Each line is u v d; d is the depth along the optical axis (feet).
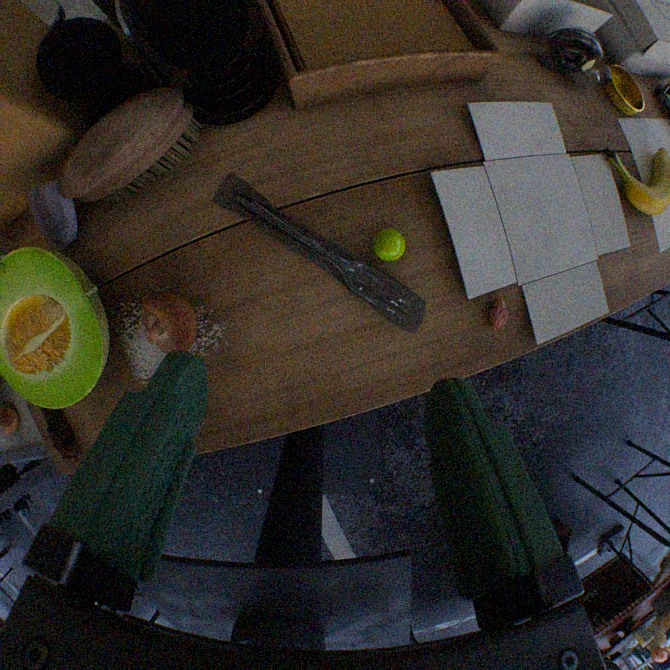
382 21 0.589
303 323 0.835
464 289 0.841
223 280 0.805
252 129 0.738
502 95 0.742
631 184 0.733
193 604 0.994
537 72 0.722
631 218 0.826
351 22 0.588
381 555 0.984
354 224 0.799
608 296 0.870
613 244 0.817
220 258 0.795
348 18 0.584
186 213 0.768
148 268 0.786
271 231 0.791
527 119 0.733
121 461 0.172
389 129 0.757
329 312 0.834
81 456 0.876
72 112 0.539
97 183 0.557
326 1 0.567
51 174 0.646
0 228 0.671
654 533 1.985
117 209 0.749
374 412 3.429
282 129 0.743
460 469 0.257
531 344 0.880
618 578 3.226
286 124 0.741
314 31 0.590
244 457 3.456
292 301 0.824
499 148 0.763
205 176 0.754
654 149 0.772
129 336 0.815
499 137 0.752
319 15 0.578
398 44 0.608
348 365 0.860
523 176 0.784
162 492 0.216
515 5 0.535
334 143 0.758
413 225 0.806
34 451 1.458
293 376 0.858
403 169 0.779
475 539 0.200
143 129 0.527
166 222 0.768
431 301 0.842
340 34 0.596
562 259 0.832
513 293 0.850
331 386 0.867
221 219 0.778
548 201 0.800
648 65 0.608
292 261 0.807
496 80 0.731
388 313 0.842
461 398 0.295
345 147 0.762
